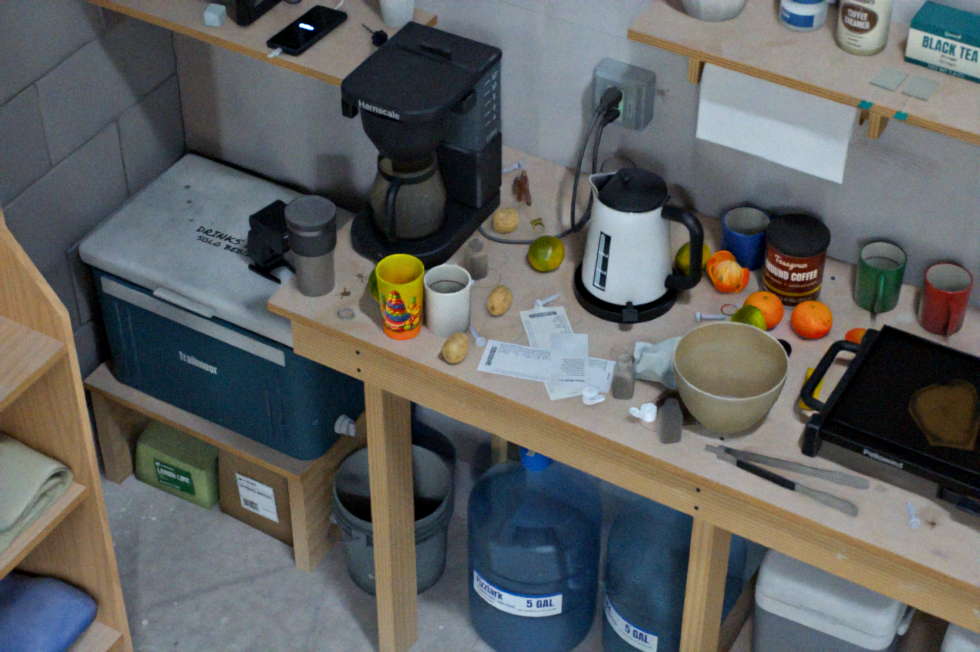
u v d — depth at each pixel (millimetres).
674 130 3307
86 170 3754
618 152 3405
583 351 3091
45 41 3508
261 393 3690
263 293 3596
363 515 3983
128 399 3910
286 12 3453
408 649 3776
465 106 3127
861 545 2779
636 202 3038
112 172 3834
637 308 3140
